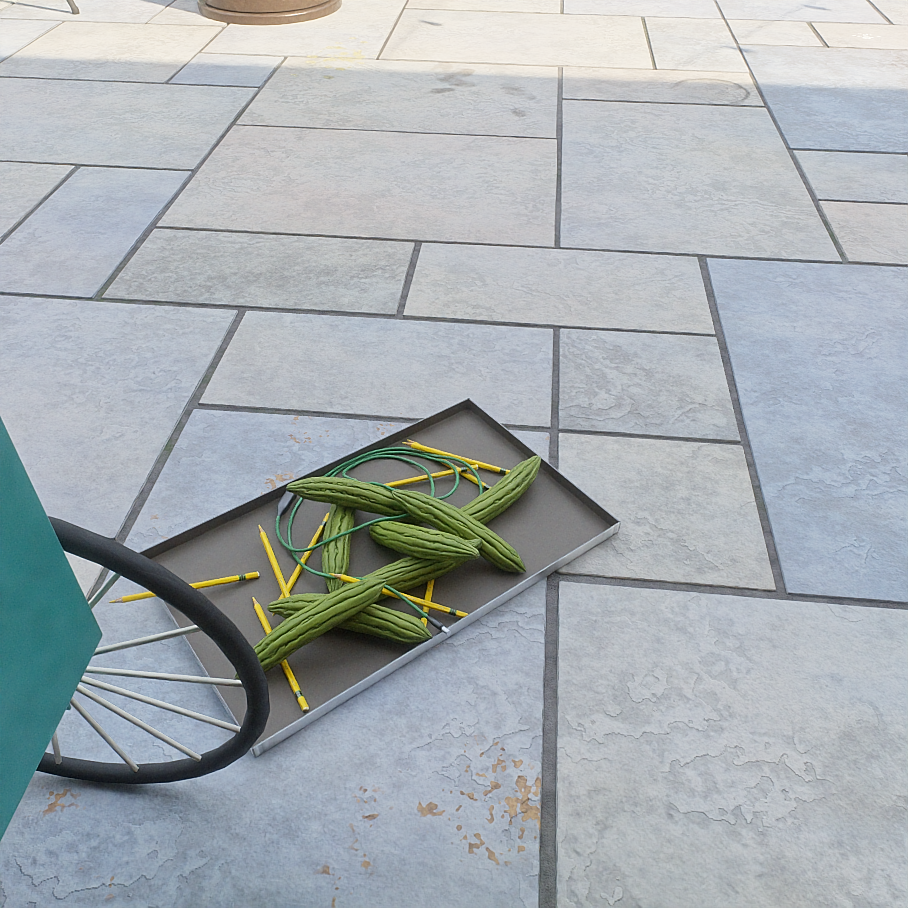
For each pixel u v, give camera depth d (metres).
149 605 1.006
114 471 1.182
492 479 1.167
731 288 1.556
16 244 1.672
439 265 1.615
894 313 1.494
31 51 2.589
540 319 1.475
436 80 2.403
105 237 1.695
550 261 1.627
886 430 1.253
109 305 1.505
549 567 1.030
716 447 1.224
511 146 2.048
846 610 1.004
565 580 1.043
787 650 0.961
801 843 0.798
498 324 1.471
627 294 1.538
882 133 2.119
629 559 1.064
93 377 1.345
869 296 1.536
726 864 0.784
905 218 1.768
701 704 0.909
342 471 1.178
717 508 1.132
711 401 1.304
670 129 2.134
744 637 0.974
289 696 0.912
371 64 2.507
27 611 0.512
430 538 0.973
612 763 0.858
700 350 1.406
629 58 2.557
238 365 1.370
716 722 0.893
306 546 1.074
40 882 0.770
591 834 0.804
